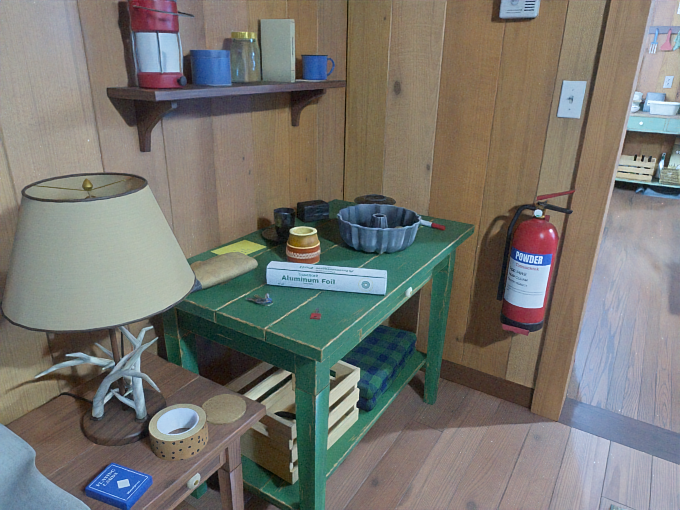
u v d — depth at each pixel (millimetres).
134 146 1266
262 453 1447
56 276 814
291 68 1521
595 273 3351
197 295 1248
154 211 916
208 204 1526
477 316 2038
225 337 1269
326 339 1066
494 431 1915
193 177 1453
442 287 1851
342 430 1589
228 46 1461
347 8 1950
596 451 1827
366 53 1946
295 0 1666
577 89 1600
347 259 1485
